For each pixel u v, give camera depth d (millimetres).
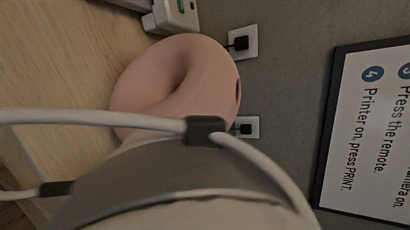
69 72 191
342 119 396
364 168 419
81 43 202
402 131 357
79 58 200
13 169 393
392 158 384
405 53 309
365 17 322
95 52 218
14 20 150
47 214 454
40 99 167
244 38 399
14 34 150
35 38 163
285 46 398
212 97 160
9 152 386
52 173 178
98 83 223
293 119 460
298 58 397
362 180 433
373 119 370
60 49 182
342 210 491
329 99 391
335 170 452
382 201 432
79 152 202
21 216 708
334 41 356
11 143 389
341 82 368
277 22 386
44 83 170
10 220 679
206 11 443
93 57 216
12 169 391
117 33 249
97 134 223
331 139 424
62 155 186
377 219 458
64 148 187
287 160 519
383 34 321
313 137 457
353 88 363
